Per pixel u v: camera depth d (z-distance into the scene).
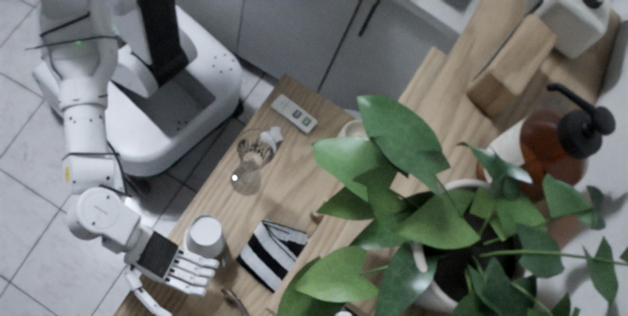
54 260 2.014
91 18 0.861
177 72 1.490
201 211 1.163
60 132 2.045
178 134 1.657
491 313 0.359
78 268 2.012
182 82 1.798
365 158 0.377
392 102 0.346
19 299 2.005
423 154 0.348
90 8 0.855
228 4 1.669
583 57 0.471
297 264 0.768
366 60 1.522
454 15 1.146
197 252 1.110
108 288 2.007
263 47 1.803
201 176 2.033
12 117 2.050
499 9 0.473
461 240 0.358
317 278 0.377
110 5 1.096
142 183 1.875
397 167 0.349
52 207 2.026
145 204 2.027
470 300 0.339
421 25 1.231
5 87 2.059
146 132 1.657
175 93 1.831
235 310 1.150
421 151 0.347
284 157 1.171
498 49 0.430
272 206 1.164
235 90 1.673
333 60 1.664
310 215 1.160
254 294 1.152
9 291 2.007
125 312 1.150
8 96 2.056
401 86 1.531
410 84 0.787
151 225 2.022
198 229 1.054
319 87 1.849
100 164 0.954
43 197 2.030
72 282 2.009
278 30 1.652
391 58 1.438
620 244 0.323
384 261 0.456
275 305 0.764
